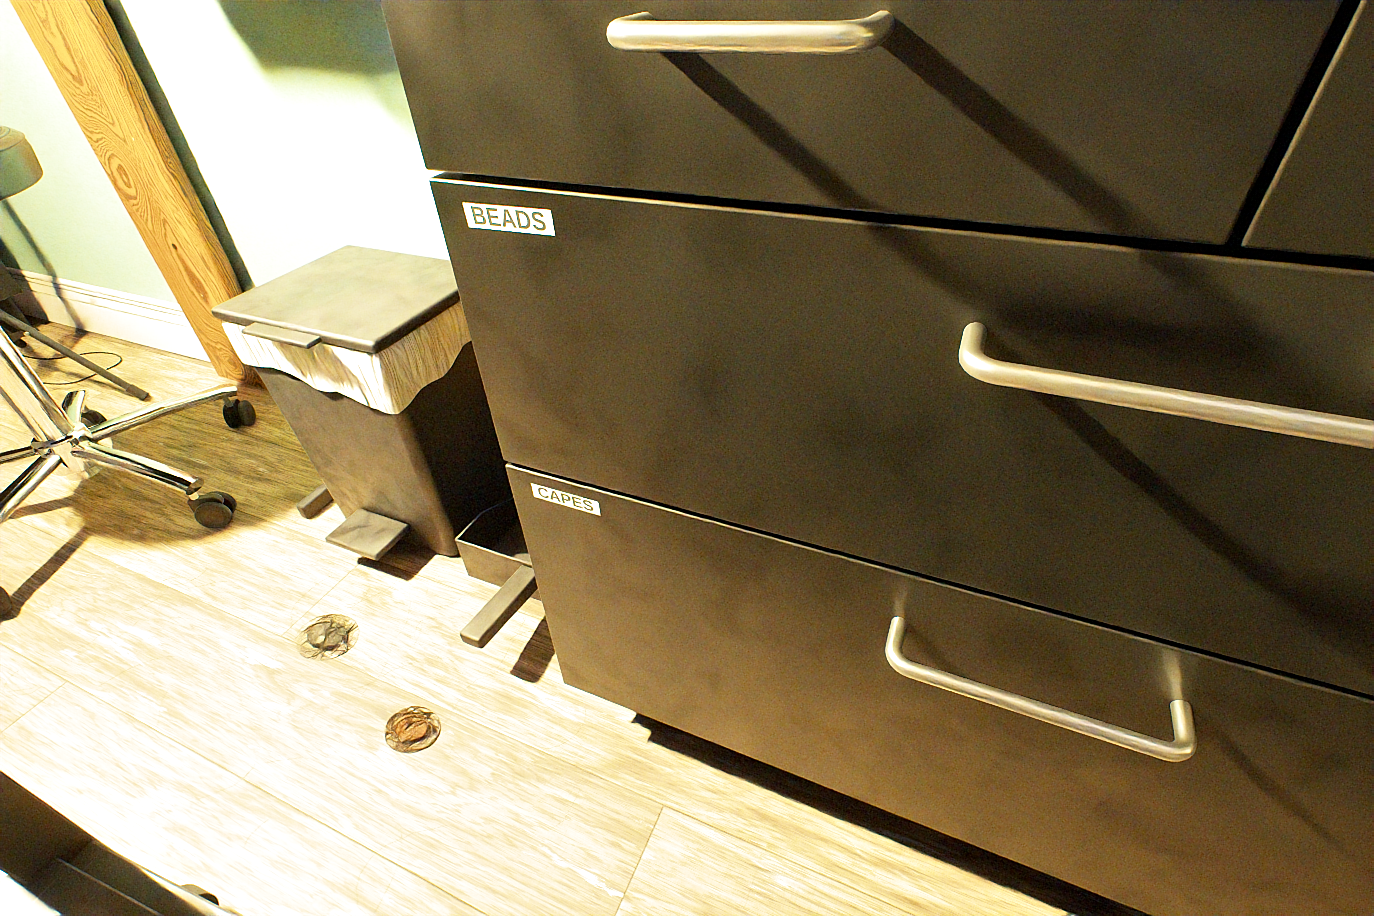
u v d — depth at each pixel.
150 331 1.514
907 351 0.324
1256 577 0.320
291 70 0.942
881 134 0.273
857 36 0.227
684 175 0.318
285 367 0.828
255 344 0.823
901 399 0.341
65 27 1.007
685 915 0.618
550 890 0.639
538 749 0.750
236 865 0.667
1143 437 0.303
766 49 0.238
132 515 1.094
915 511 0.380
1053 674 0.411
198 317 1.337
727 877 0.641
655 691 0.629
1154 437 0.301
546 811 0.696
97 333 1.635
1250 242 0.245
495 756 0.746
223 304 0.825
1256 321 0.259
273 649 0.872
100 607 0.941
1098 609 0.369
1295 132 0.224
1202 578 0.332
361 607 0.922
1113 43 0.228
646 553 0.507
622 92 0.306
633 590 0.544
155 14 0.982
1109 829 0.477
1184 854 0.460
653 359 0.392
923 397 0.336
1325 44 0.217
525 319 0.415
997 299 0.293
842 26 0.226
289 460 1.195
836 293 0.322
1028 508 0.349
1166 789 0.430
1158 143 0.239
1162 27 0.221
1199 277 0.258
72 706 0.818
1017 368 0.271
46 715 0.809
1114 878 0.510
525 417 0.470
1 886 0.470
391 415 0.808
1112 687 0.398
